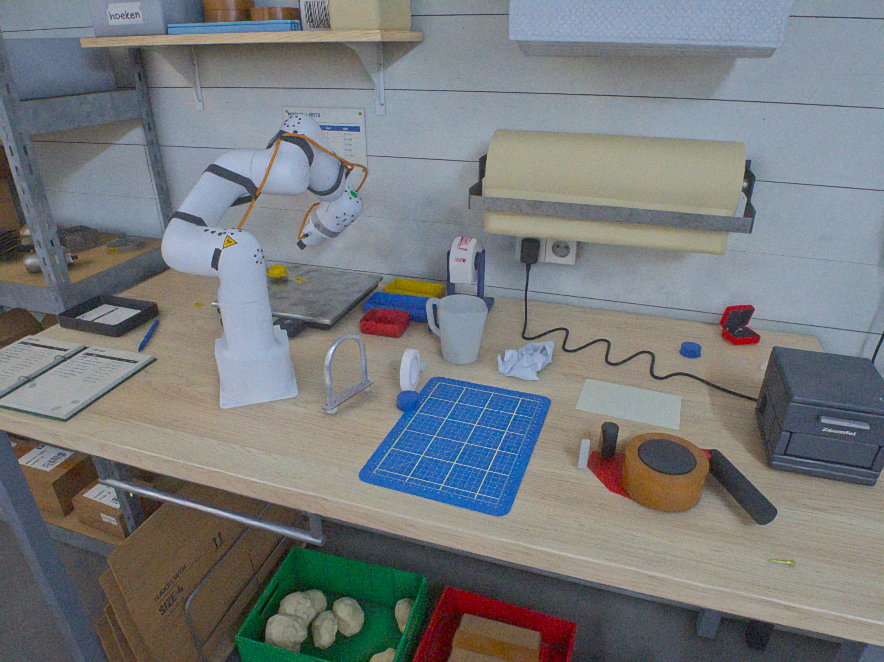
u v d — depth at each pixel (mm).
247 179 1009
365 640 1552
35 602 1647
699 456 772
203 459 847
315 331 1225
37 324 1767
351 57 1260
